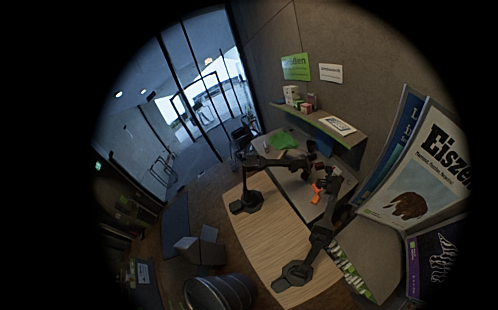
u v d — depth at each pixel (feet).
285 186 3.136
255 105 6.915
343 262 2.162
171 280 3.140
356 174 2.783
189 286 1.652
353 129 1.921
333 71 1.397
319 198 2.679
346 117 2.091
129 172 3.173
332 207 1.625
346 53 0.779
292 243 2.256
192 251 2.743
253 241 2.399
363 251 1.804
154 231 5.844
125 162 2.657
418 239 0.729
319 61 1.428
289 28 0.852
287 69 2.438
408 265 0.711
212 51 4.877
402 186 0.855
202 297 1.485
